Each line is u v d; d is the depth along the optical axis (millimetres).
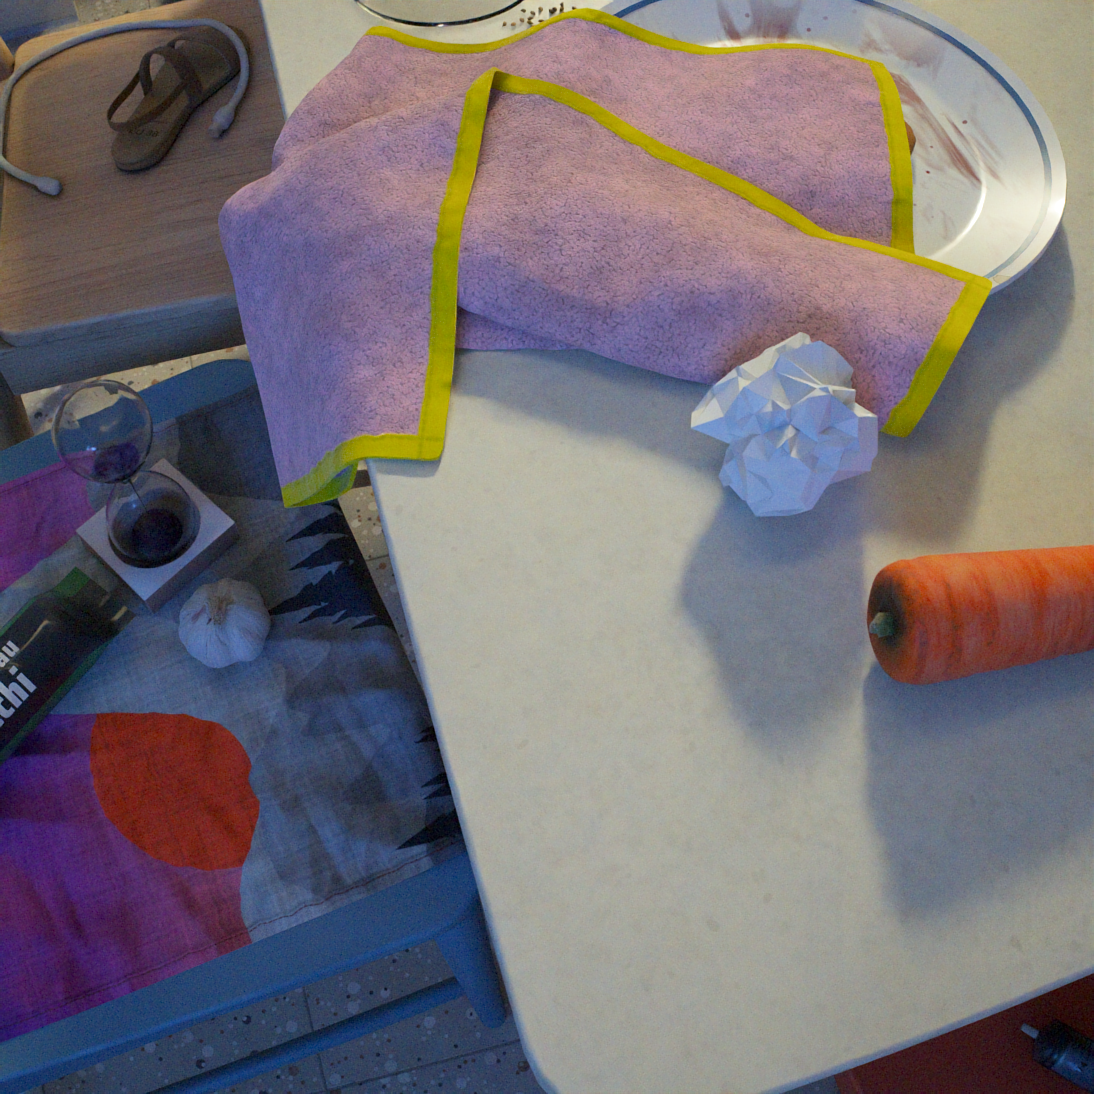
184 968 561
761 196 390
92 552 677
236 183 846
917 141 425
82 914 573
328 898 581
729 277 355
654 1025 272
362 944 570
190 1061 947
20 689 588
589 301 361
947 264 387
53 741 621
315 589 670
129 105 897
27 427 870
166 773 614
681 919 286
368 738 625
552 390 369
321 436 380
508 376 371
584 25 434
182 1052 950
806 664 321
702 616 329
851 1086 538
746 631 327
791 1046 269
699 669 321
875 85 424
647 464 355
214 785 611
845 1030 271
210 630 614
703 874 292
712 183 391
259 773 615
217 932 571
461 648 323
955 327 348
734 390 327
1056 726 312
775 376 322
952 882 290
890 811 300
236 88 906
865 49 453
